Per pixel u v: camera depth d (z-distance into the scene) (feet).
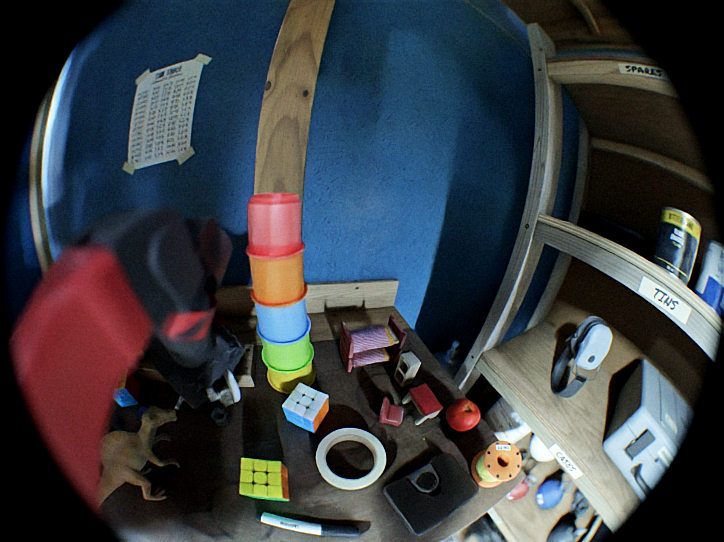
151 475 0.271
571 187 1.629
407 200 1.816
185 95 0.790
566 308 1.701
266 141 0.898
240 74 0.896
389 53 1.120
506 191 2.168
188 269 0.328
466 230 2.202
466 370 1.653
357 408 1.067
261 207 0.665
